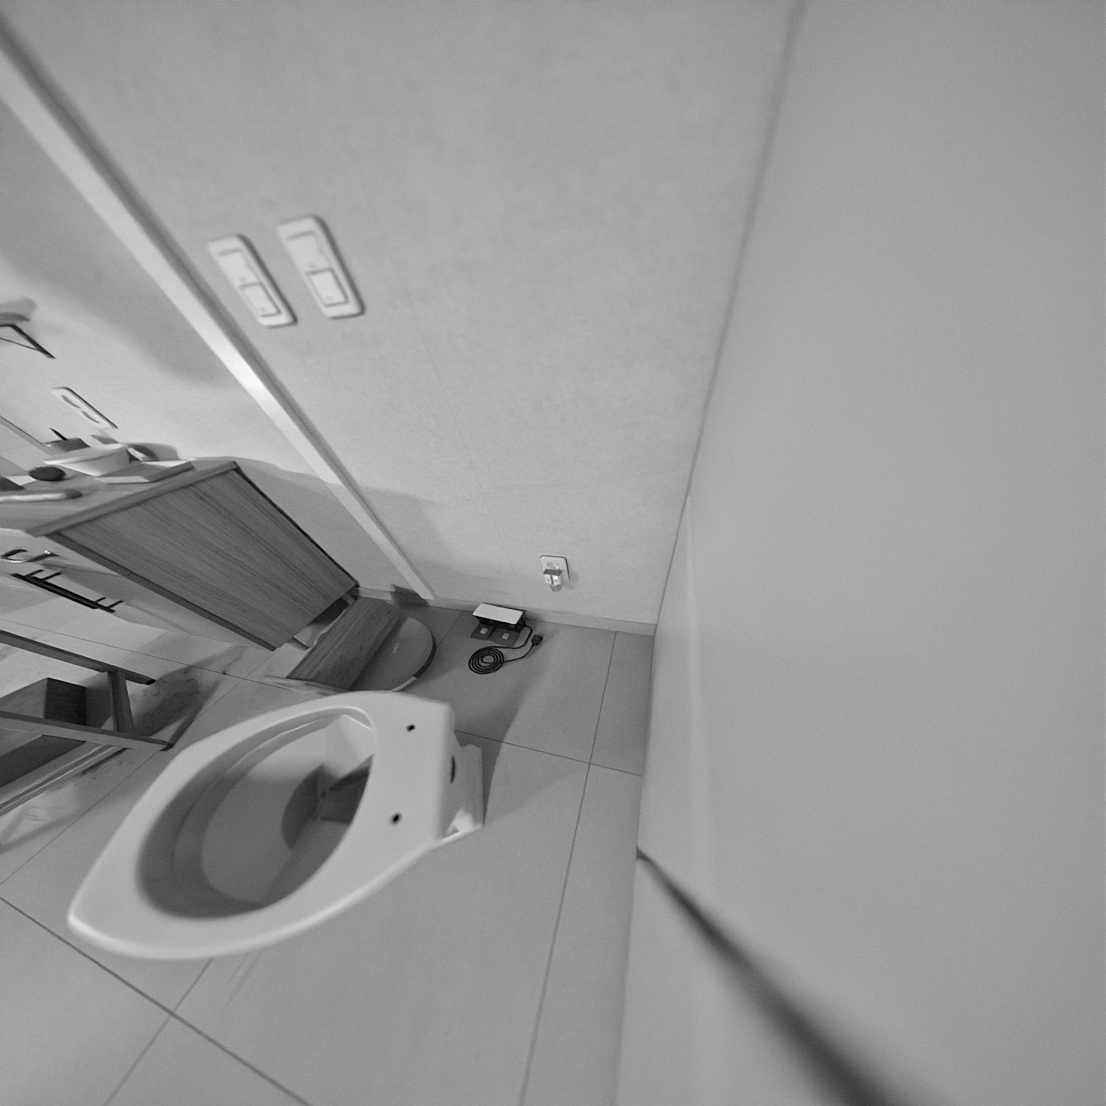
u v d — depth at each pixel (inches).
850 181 4.80
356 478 32.91
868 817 2.84
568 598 42.09
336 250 18.04
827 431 4.48
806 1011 5.19
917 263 3.17
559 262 16.34
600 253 15.74
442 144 14.15
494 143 13.80
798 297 6.31
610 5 10.91
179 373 27.43
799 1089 3.43
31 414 36.93
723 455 11.73
